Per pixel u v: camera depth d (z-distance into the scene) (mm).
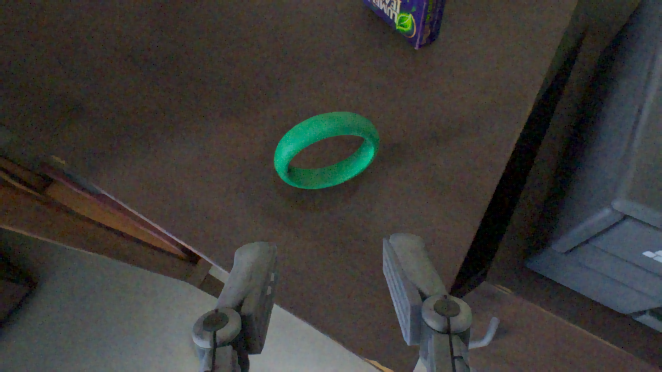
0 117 334
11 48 378
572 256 299
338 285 241
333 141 294
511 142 281
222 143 301
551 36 328
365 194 270
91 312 1000
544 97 607
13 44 380
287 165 228
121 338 962
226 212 272
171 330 963
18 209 296
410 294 94
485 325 494
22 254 1095
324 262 249
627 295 301
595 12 534
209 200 278
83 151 308
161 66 347
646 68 287
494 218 495
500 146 280
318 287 242
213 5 383
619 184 232
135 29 375
